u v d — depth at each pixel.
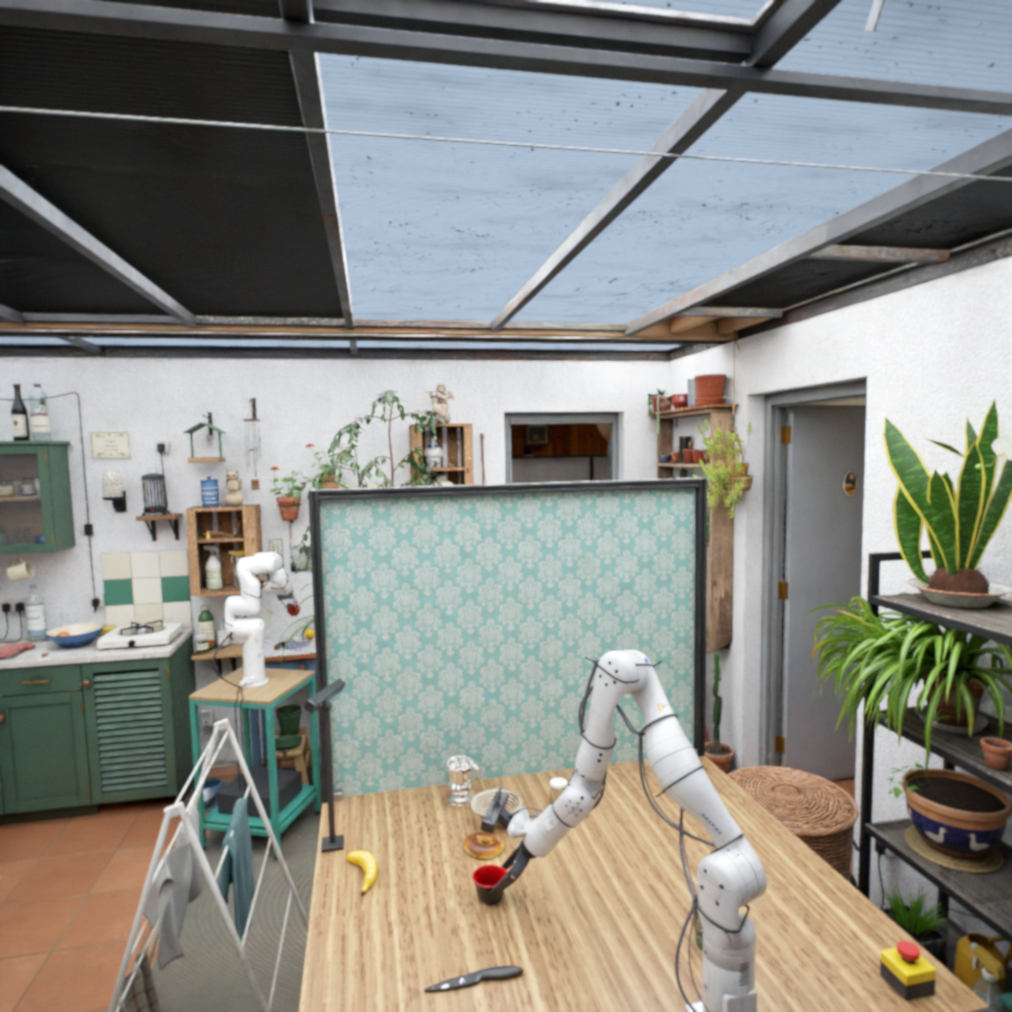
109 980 2.362
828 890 1.617
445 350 4.000
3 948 2.528
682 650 2.309
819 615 3.530
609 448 4.701
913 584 2.045
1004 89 1.180
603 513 2.205
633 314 3.098
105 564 3.737
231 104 1.178
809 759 3.594
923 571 2.044
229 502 3.690
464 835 1.879
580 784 1.488
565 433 7.456
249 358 3.799
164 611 3.819
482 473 4.076
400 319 3.105
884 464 2.530
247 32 0.874
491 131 1.297
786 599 3.493
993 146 1.357
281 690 3.093
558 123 1.270
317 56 1.013
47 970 2.414
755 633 3.567
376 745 2.114
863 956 1.406
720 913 1.175
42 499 3.432
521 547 2.157
